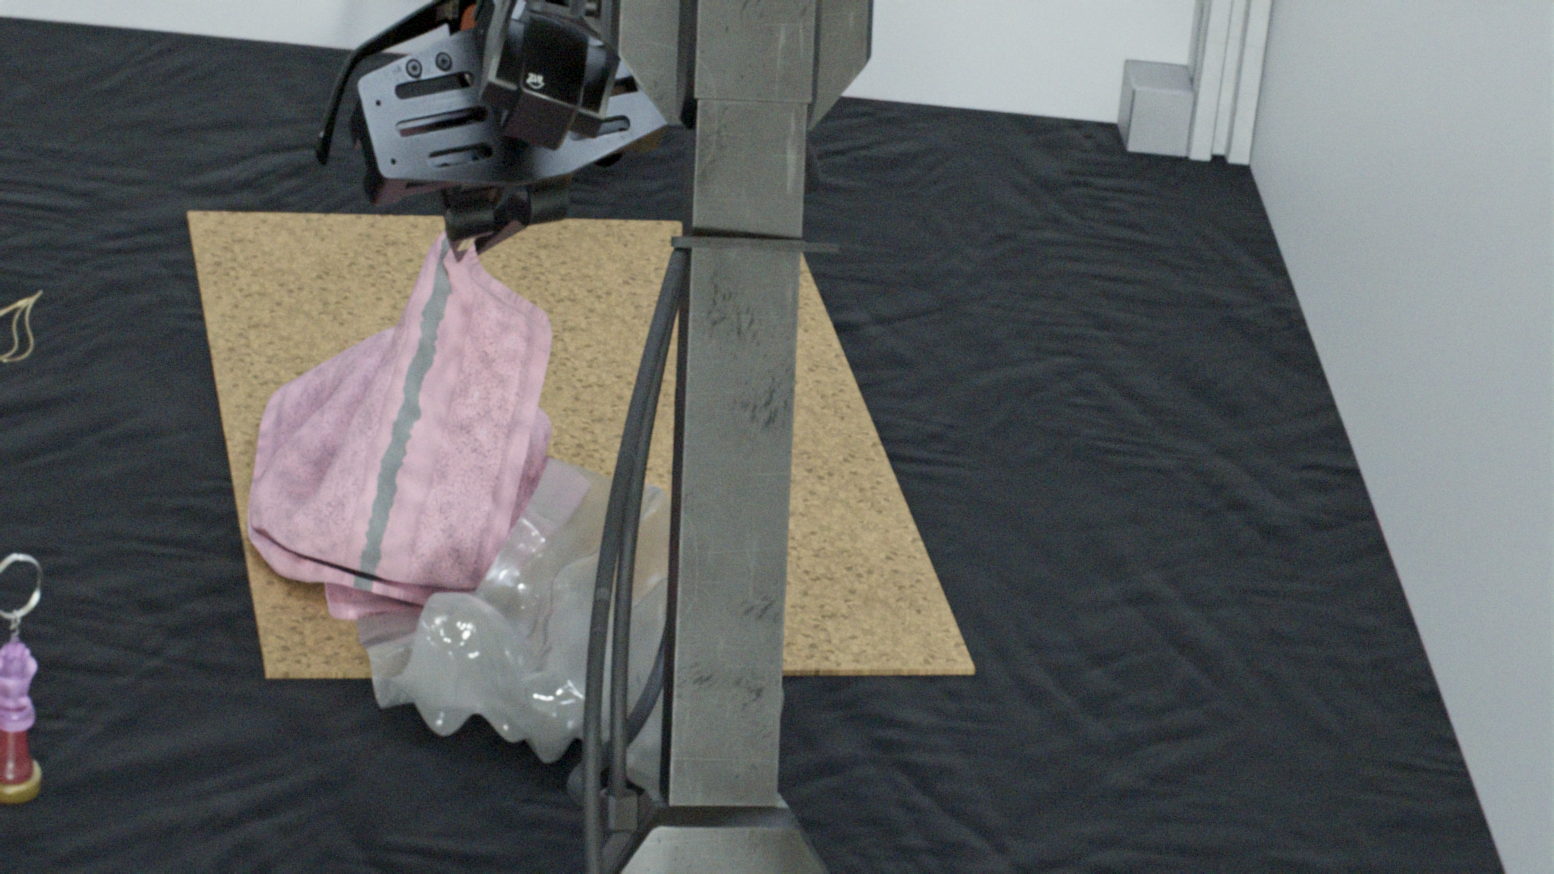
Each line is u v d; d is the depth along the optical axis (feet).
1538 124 6.493
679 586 4.850
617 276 7.661
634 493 4.788
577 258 7.698
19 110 7.915
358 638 6.545
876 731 6.543
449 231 6.333
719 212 4.804
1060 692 6.709
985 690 6.684
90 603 6.542
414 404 6.539
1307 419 7.584
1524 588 6.434
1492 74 6.759
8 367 7.112
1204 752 6.619
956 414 7.423
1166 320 7.832
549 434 6.953
